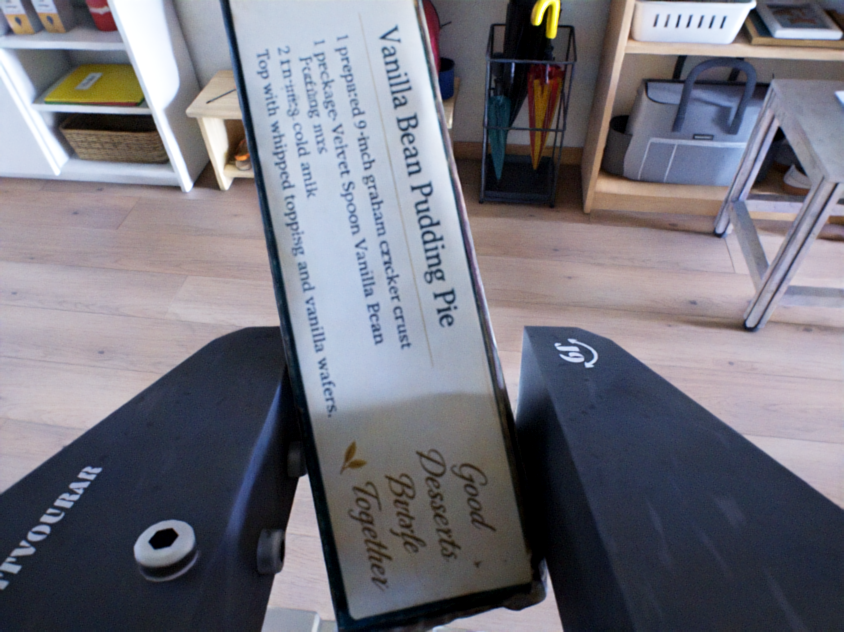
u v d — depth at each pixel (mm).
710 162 1715
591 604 70
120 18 1589
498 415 94
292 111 96
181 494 72
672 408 89
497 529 94
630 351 1476
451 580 94
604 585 65
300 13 97
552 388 93
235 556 71
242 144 2035
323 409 94
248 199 1966
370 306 95
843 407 1343
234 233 1849
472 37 1782
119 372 1494
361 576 93
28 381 1485
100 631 55
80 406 1428
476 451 94
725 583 61
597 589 67
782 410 1344
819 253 1687
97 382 1475
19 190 2058
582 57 1777
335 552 93
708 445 81
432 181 95
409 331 95
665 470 76
